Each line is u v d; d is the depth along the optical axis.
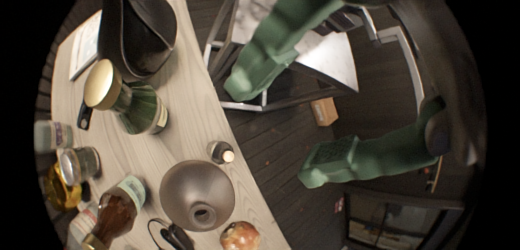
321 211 1.828
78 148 0.092
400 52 0.693
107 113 0.180
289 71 1.537
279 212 1.479
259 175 1.367
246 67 0.076
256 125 1.353
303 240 1.695
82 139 0.131
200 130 0.288
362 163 0.064
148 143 0.235
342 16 0.299
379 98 1.142
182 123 0.270
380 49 0.874
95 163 0.142
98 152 0.164
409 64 0.160
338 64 0.466
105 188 0.166
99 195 0.151
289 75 1.535
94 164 0.137
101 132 0.171
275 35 0.054
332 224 2.020
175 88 0.260
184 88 0.270
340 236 2.254
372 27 0.227
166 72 0.248
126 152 0.208
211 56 1.148
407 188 1.025
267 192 1.406
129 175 0.184
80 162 0.086
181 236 0.227
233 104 1.107
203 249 0.274
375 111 1.243
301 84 1.614
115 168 0.190
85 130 0.139
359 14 0.245
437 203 0.470
